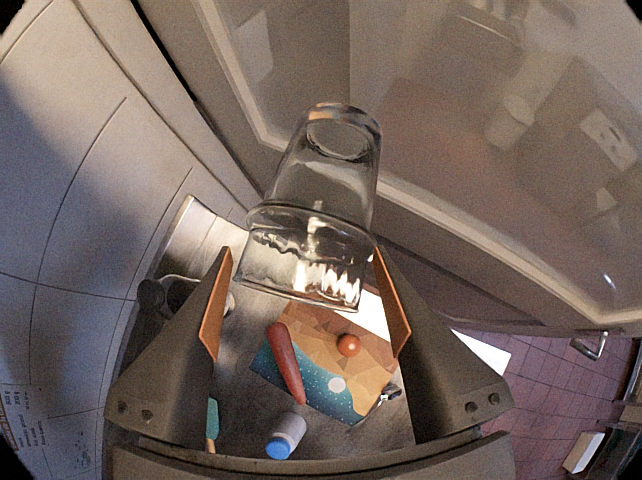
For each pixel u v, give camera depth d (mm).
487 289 452
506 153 177
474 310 677
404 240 465
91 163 219
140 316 380
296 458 374
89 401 273
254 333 450
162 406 55
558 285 284
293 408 407
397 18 123
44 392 154
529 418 978
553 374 1040
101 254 284
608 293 199
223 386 423
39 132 123
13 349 108
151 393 57
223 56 222
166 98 276
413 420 77
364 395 403
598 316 255
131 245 343
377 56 164
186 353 74
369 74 187
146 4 147
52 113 130
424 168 268
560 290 284
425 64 149
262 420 401
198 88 305
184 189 421
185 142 363
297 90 251
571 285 262
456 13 97
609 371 899
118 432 335
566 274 252
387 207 379
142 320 388
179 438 51
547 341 1116
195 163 429
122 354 351
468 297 589
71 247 224
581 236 180
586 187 134
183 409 59
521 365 1104
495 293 445
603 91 64
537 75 98
